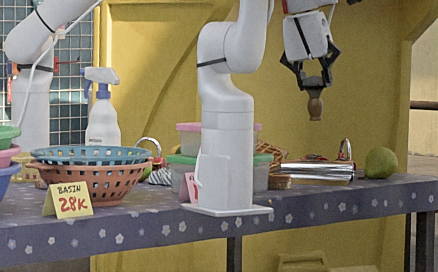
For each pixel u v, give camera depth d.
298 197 2.509
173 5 3.539
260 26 2.214
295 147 3.653
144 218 2.271
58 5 2.910
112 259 3.919
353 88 3.717
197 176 2.260
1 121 4.427
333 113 3.696
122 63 3.820
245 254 3.617
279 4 3.586
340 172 2.736
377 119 3.763
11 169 2.145
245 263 3.620
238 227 2.414
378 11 3.728
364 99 3.737
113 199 2.342
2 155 2.118
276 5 3.583
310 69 3.649
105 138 2.855
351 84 3.713
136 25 3.734
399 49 3.759
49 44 3.011
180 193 2.397
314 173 2.751
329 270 3.709
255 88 3.580
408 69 3.766
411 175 2.849
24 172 2.706
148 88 3.681
